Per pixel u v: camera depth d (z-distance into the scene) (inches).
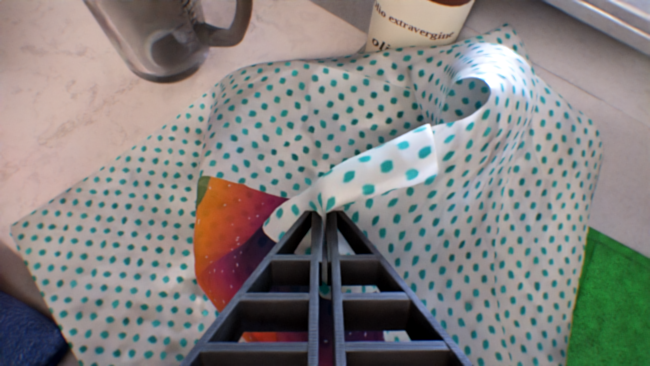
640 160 13.34
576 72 13.97
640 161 13.32
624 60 12.67
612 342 10.81
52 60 13.64
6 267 10.93
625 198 12.74
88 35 14.13
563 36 13.29
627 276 11.56
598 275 11.53
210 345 3.48
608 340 10.82
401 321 4.17
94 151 12.37
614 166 13.19
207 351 3.44
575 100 14.18
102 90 13.26
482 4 14.18
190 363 3.33
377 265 4.55
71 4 14.66
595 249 11.84
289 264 4.52
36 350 9.59
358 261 4.51
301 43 14.46
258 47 14.29
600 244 11.91
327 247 4.72
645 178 13.07
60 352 10.06
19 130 12.52
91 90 13.24
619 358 10.65
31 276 10.87
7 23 14.17
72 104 12.99
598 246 11.88
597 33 12.56
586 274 11.52
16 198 11.65
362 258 4.53
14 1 14.59
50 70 13.47
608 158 13.30
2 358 9.33
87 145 12.44
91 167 12.15
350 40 14.63
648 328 11.00
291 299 3.98
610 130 13.75
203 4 14.97
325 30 14.76
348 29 14.84
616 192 12.81
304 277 4.63
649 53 10.46
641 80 12.82
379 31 11.20
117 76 13.51
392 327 4.22
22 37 13.96
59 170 12.06
